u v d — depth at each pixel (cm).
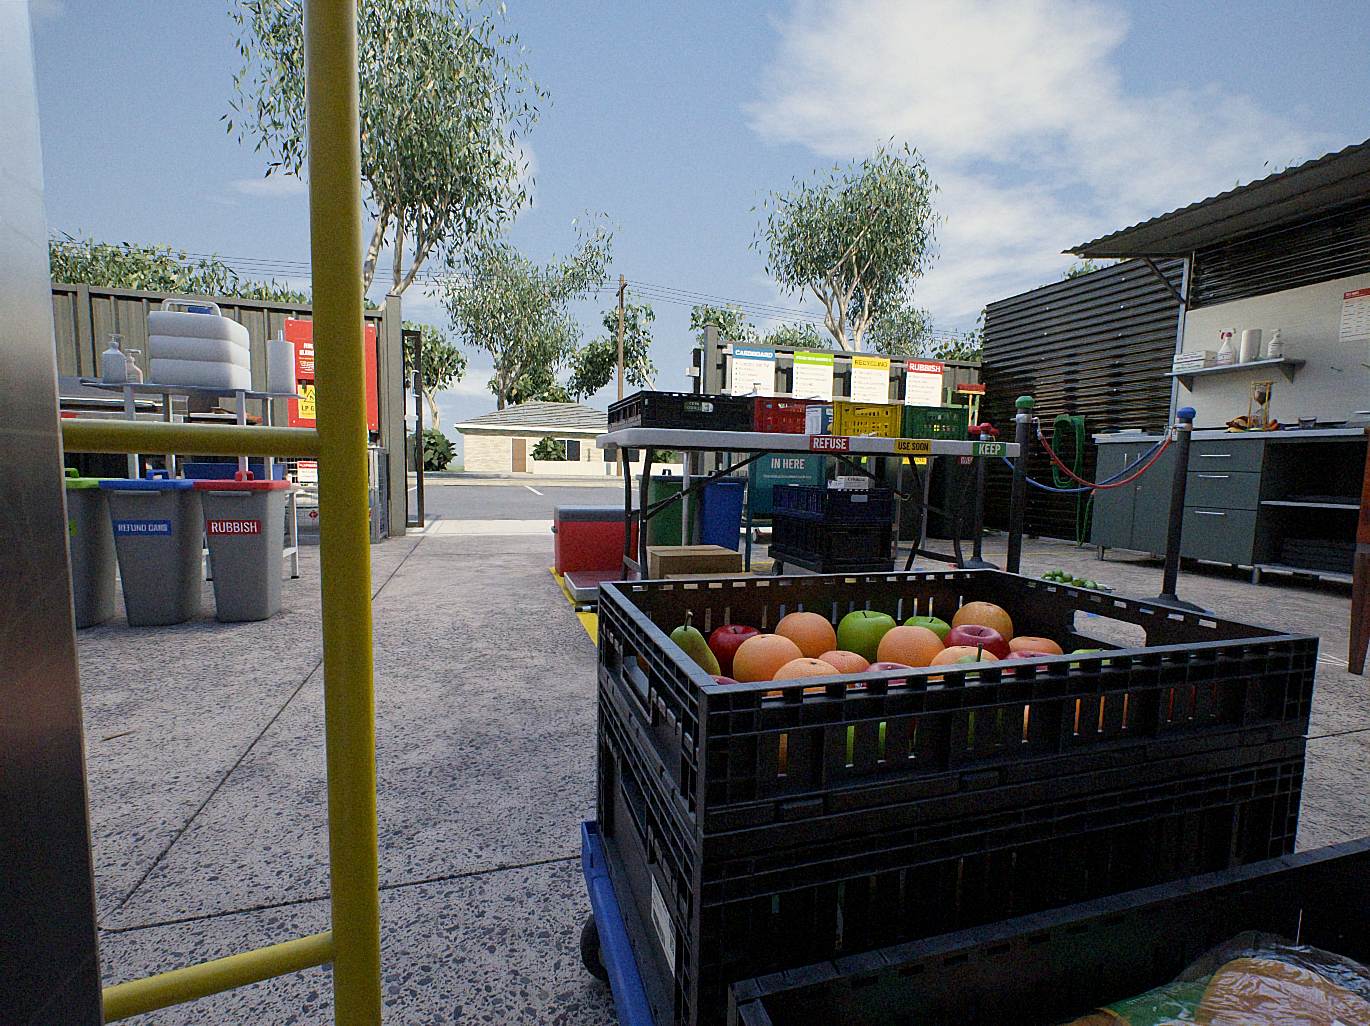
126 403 247.2
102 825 107.2
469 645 217.1
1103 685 50.2
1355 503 341.0
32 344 5.2
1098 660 48.5
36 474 5.2
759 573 379.0
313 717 153.9
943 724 45.7
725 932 42.1
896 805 44.0
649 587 75.9
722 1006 42.4
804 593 82.4
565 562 350.0
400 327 508.8
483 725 151.4
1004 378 692.9
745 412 210.0
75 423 29.4
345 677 34.6
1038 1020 41.7
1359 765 140.5
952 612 89.9
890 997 37.7
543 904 90.4
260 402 488.0
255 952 35.0
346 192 32.7
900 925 54.7
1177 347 479.9
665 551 251.4
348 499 33.9
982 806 46.4
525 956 80.8
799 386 604.1
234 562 237.2
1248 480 376.7
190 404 411.3
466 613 262.7
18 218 5.1
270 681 177.9
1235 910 46.2
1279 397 419.0
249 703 161.7
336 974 36.2
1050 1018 41.8
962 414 262.4
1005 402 696.4
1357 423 337.1
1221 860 56.2
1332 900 49.6
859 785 42.9
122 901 89.4
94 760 129.9
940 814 45.3
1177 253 466.9
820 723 41.7
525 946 82.5
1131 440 442.6
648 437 194.2
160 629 228.4
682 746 43.9
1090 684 49.3
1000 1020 40.5
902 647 69.3
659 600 76.5
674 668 47.5
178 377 255.3
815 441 210.9
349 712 34.8
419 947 81.9
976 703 45.9
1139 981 44.0
